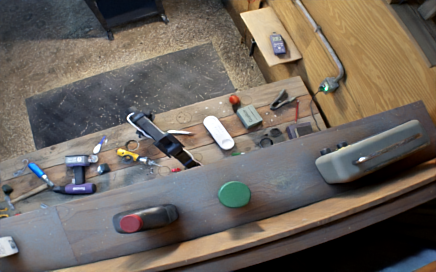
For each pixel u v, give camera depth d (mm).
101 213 788
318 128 1700
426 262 520
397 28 891
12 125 2689
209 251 535
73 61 2815
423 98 920
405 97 1015
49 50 2853
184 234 774
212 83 2727
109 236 775
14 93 2763
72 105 2713
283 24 1789
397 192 532
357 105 1384
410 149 655
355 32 1136
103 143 1710
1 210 1616
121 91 2730
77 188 1595
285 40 1772
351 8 1078
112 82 2752
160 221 620
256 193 793
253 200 789
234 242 558
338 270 669
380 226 919
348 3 1079
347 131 823
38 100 2735
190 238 771
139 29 2872
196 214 784
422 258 542
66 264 758
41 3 3000
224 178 803
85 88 2746
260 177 802
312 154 812
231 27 2853
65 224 783
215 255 516
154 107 2690
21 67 2824
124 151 1656
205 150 1690
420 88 915
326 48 1431
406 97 1009
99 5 2735
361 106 1351
